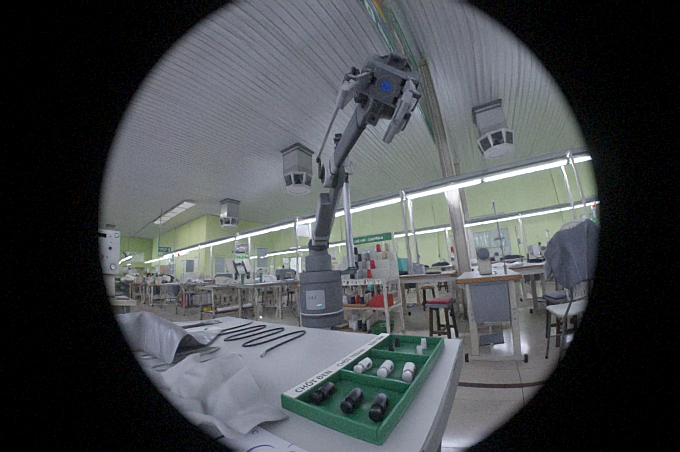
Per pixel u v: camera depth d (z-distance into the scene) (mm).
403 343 342
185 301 5223
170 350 280
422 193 3624
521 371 1440
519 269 2558
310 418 170
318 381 216
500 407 1082
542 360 1497
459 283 1926
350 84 290
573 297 1231
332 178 1042
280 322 4123
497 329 2529
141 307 6153
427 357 258
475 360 1778
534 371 1373
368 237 2994
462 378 1547
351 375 234
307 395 197
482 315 1773
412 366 234
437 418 159
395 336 357
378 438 135
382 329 2307
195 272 12443
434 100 3936
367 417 167
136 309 5644
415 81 364
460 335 2538
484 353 1924
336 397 202
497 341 1948
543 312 2824
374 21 1673
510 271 2060
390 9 2846
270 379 251
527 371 1410
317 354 331
